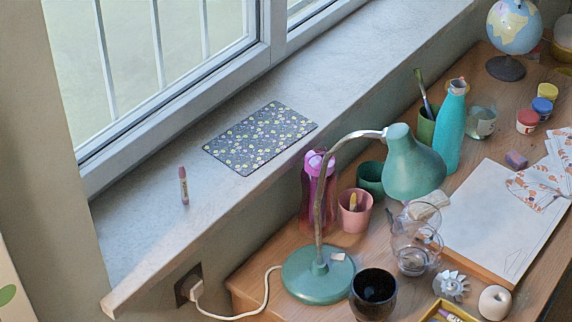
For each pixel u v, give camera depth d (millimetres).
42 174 904
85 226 1023
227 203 1302
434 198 1587
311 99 1538
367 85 1579
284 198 1523
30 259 949
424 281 1450
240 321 1531
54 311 1040
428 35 1744
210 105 1450
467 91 1922
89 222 1027
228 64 1480
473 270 1452
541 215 1570
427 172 1163
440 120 1600
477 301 1410
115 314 1129
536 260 1490
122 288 1150
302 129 1456
